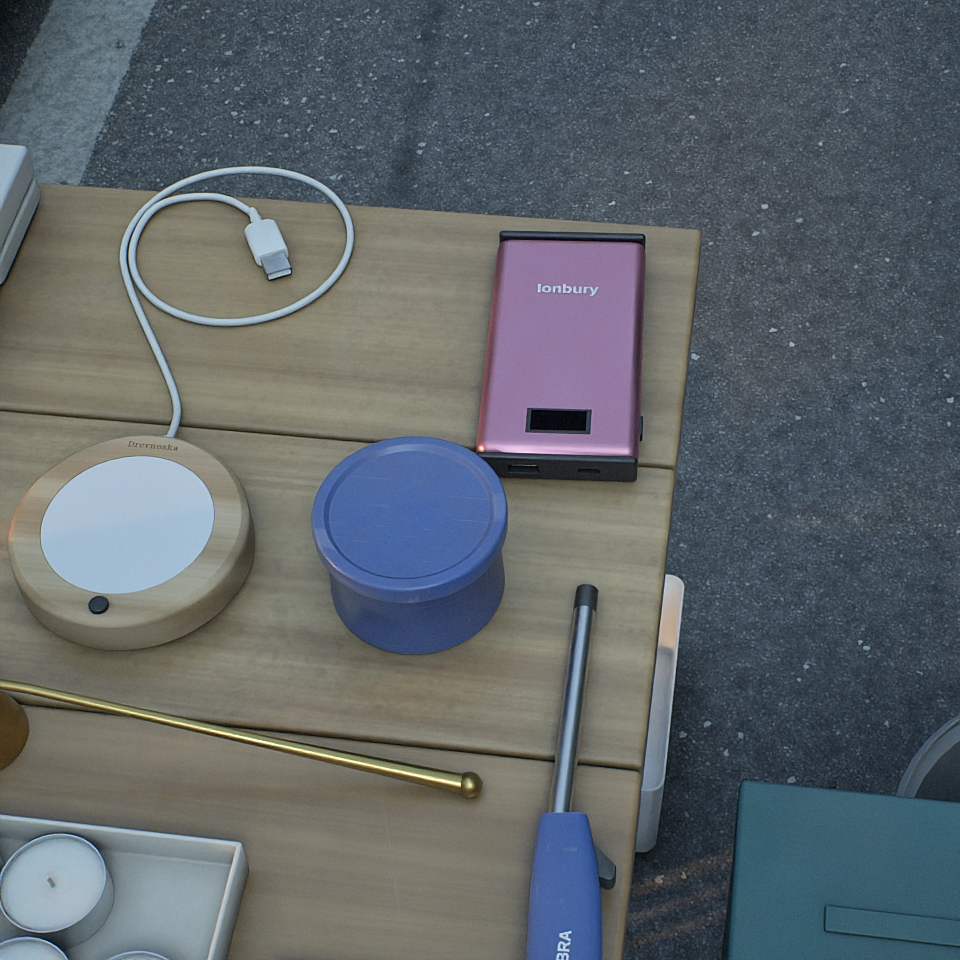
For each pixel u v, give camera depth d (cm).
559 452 80.2
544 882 66.9
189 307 88.6
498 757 72.5
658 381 84.4
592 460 79.7
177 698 74.8
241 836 70.8
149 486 78.7
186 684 75.2
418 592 71.7
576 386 82.3
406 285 88.9
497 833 70.4
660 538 78.8
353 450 82.6
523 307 85.4
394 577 72.1
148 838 68.9
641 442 82.1
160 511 77.8
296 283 89.3
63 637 76.3
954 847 82.4
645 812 142.6
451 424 83.3
